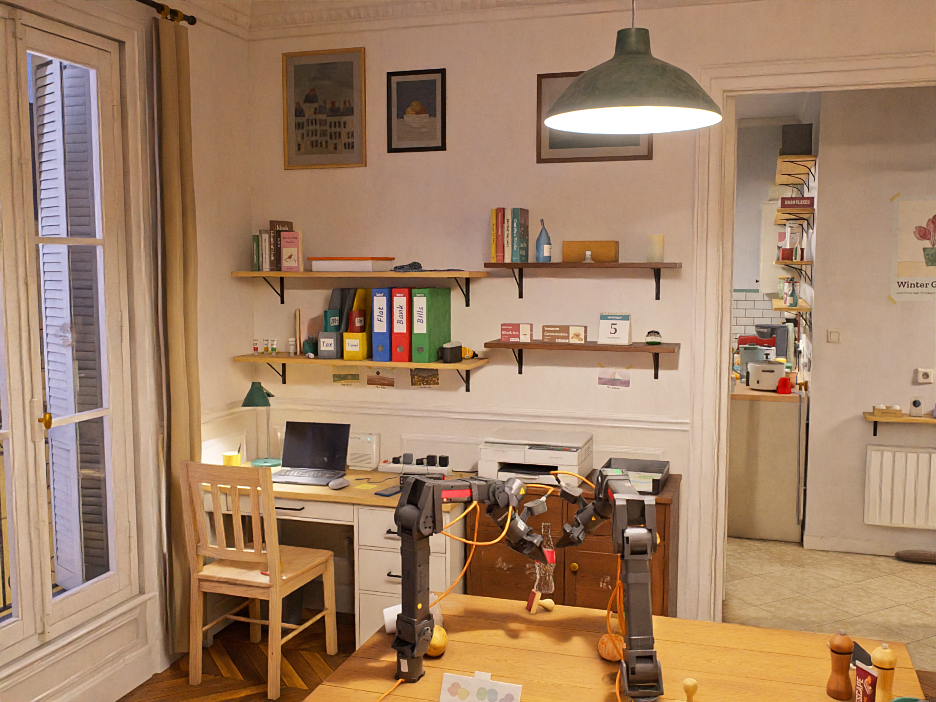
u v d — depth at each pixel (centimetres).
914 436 530.4
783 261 554.0
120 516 368.0
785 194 711.1
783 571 512.5
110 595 363.9
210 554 369.5
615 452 406.0
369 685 209.4
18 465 316.4
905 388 529.4
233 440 438.8
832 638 202.9
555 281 408.0
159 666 385.6
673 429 397.7
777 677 213.2
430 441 431.4
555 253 406.8
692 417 393.6
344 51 425.6
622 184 395.4
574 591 372.1
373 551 382.4
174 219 369.2
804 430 552.7
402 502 212.6
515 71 404.5
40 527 322.1
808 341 586.8
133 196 364.3
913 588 485.1
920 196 517.7
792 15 369.3
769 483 567.0
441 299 411.3
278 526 460.0
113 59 356.1
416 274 396.2
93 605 354.2
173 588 381.2
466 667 218.7
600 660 222.5
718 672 215.9
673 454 399.8
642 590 195.0
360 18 421.2
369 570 383.7
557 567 373.3
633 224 395.6
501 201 411.8
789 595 475.4
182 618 383.7
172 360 373.6
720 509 407.0
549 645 231.3
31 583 323.6
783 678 212.7
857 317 533.5
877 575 505.5
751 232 833.8
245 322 447.0
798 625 436.1
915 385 527.7
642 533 197.3
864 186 525.8
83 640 344.6
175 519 379.9
